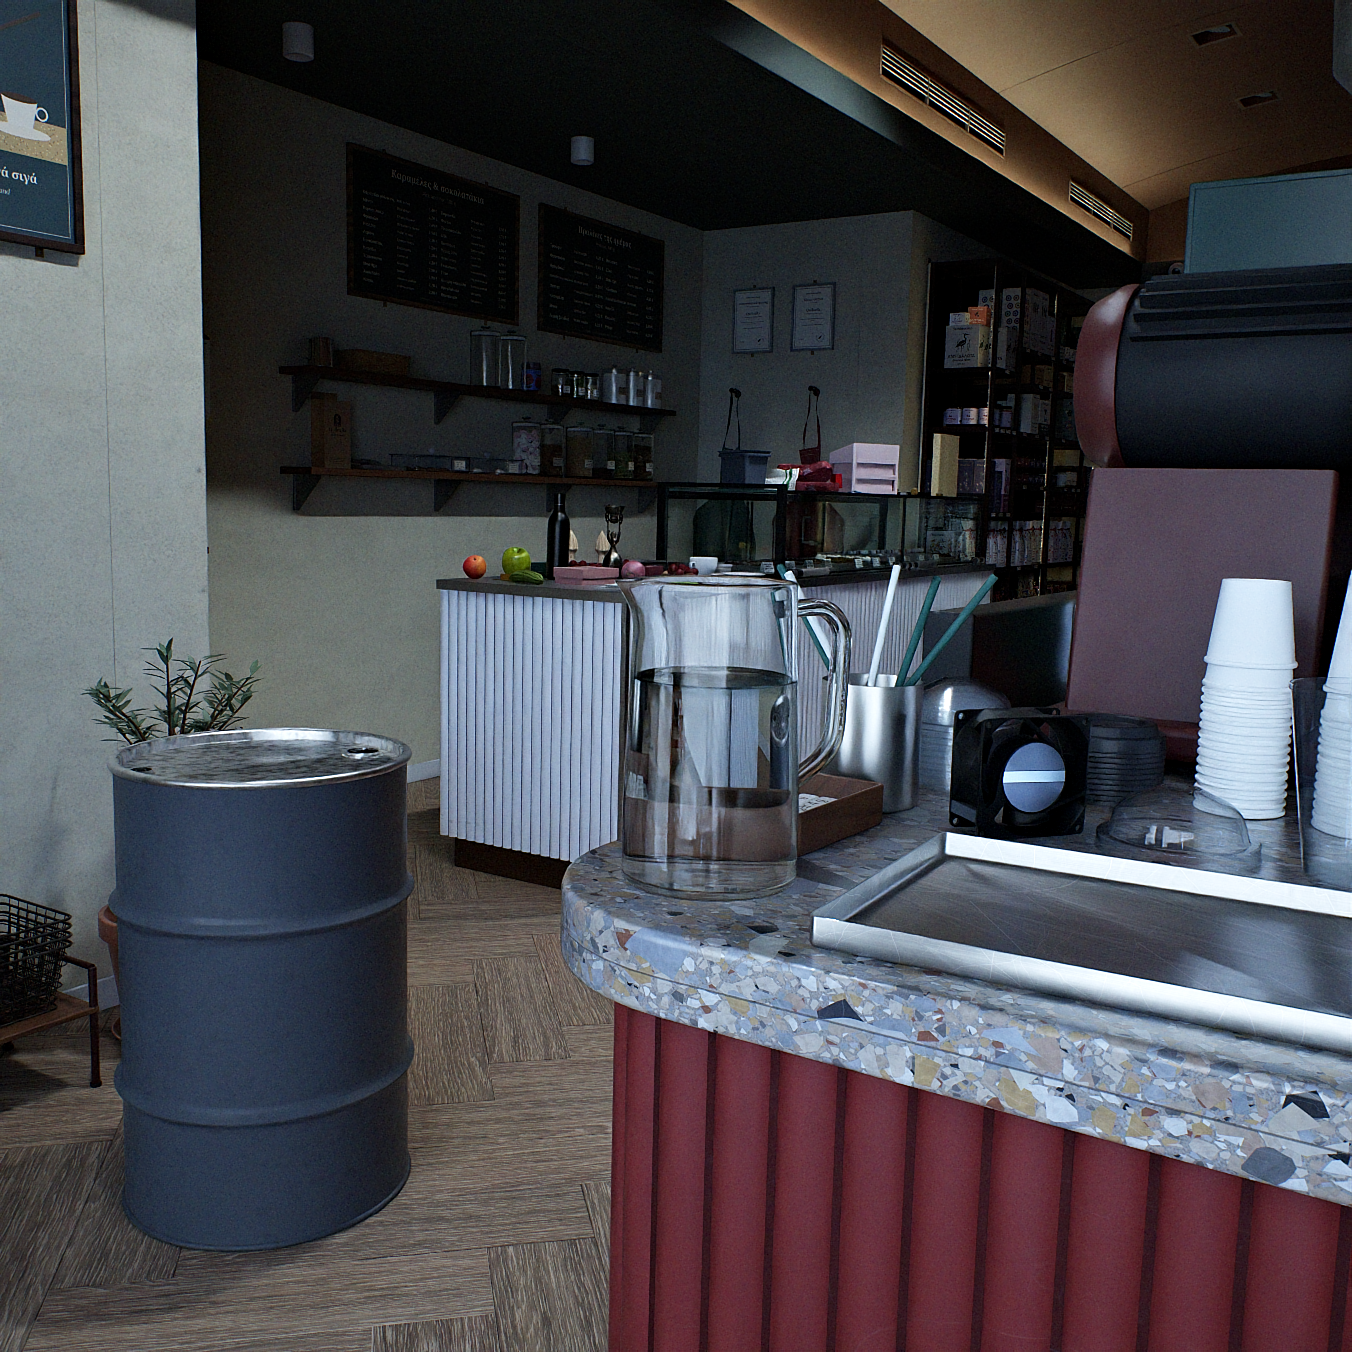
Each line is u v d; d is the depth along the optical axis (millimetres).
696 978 653
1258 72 6339
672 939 661
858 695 922
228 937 1981
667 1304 724
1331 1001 591
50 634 2807
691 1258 714
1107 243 7501
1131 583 1147
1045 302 6824
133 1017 2072
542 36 4002
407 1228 2131
